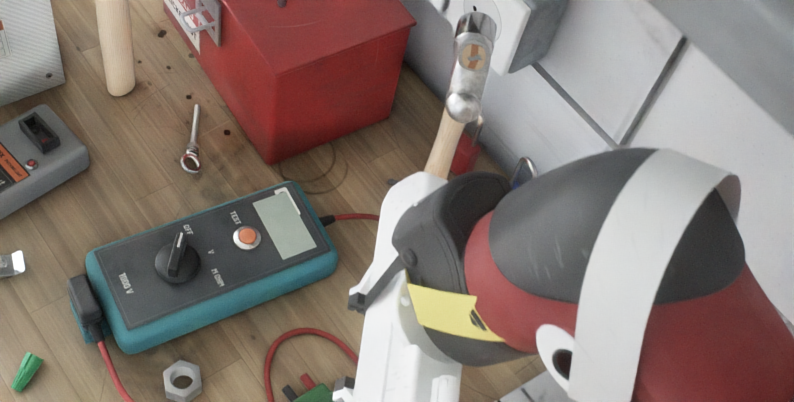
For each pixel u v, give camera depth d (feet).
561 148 3.093
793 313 2.596
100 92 3.243
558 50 2.893
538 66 3.027
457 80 2.112
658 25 2.528
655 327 1.421
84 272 2.870
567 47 2.855
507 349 1.694
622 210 1.391
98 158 3.098
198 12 3.058
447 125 2.265
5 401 2.621
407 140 3.348
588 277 1.419
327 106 3.096
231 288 2.768
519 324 1.594
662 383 1.452
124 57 3.096
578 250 1.424
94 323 2.672
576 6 2.746
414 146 3.339
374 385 1.968
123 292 2.705
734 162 2.526
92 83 3.258
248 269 2.811
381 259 2.132
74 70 3.275
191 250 2.779
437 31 3.366
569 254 1.436
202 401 2.713
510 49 2.778
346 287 2.990
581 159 1.545
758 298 1.474
